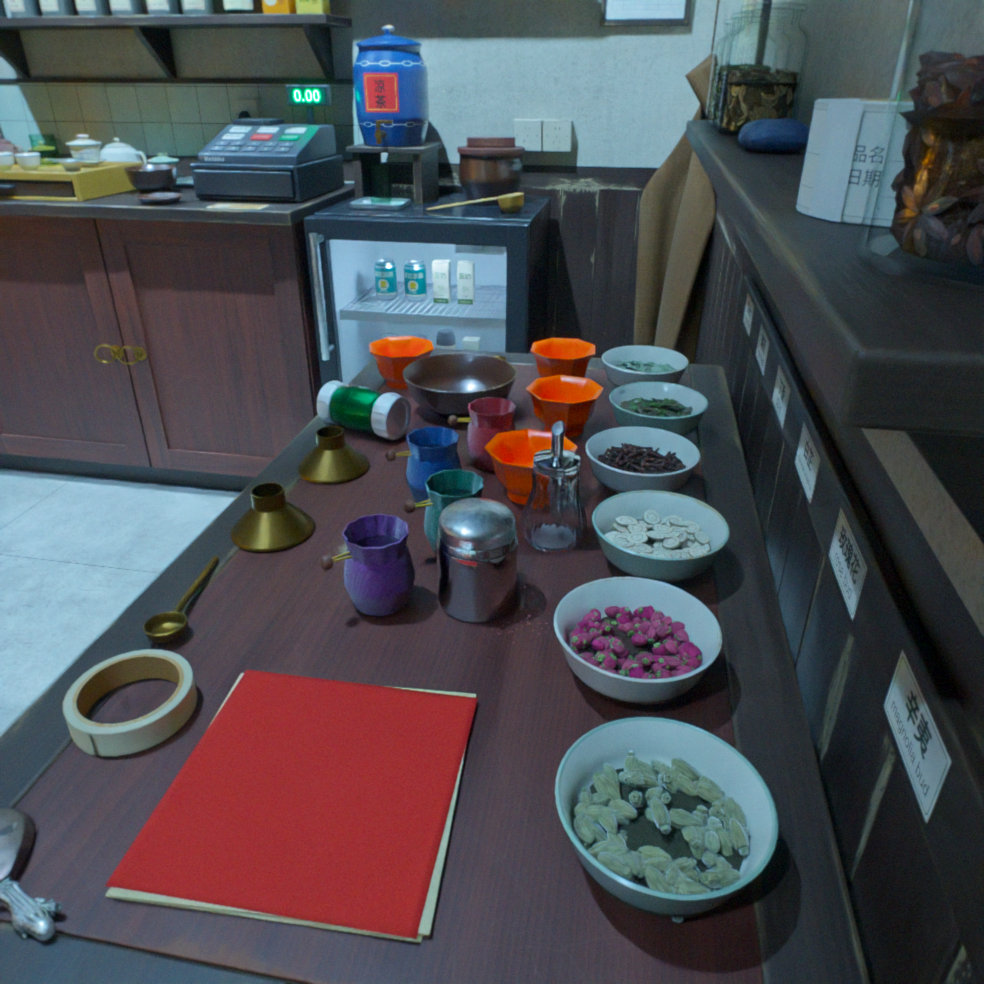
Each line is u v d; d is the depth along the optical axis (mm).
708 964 442
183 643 691
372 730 592
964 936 349
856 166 339
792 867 496
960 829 361
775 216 368
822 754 634
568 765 507
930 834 392
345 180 2492
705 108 1859
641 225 2121
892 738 453
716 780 522
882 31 647
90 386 2380
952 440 275
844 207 348
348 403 1060
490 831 520
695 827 483
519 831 520
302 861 494
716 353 1659
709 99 1843
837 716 604
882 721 508
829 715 627
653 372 1216
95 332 2288
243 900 470
